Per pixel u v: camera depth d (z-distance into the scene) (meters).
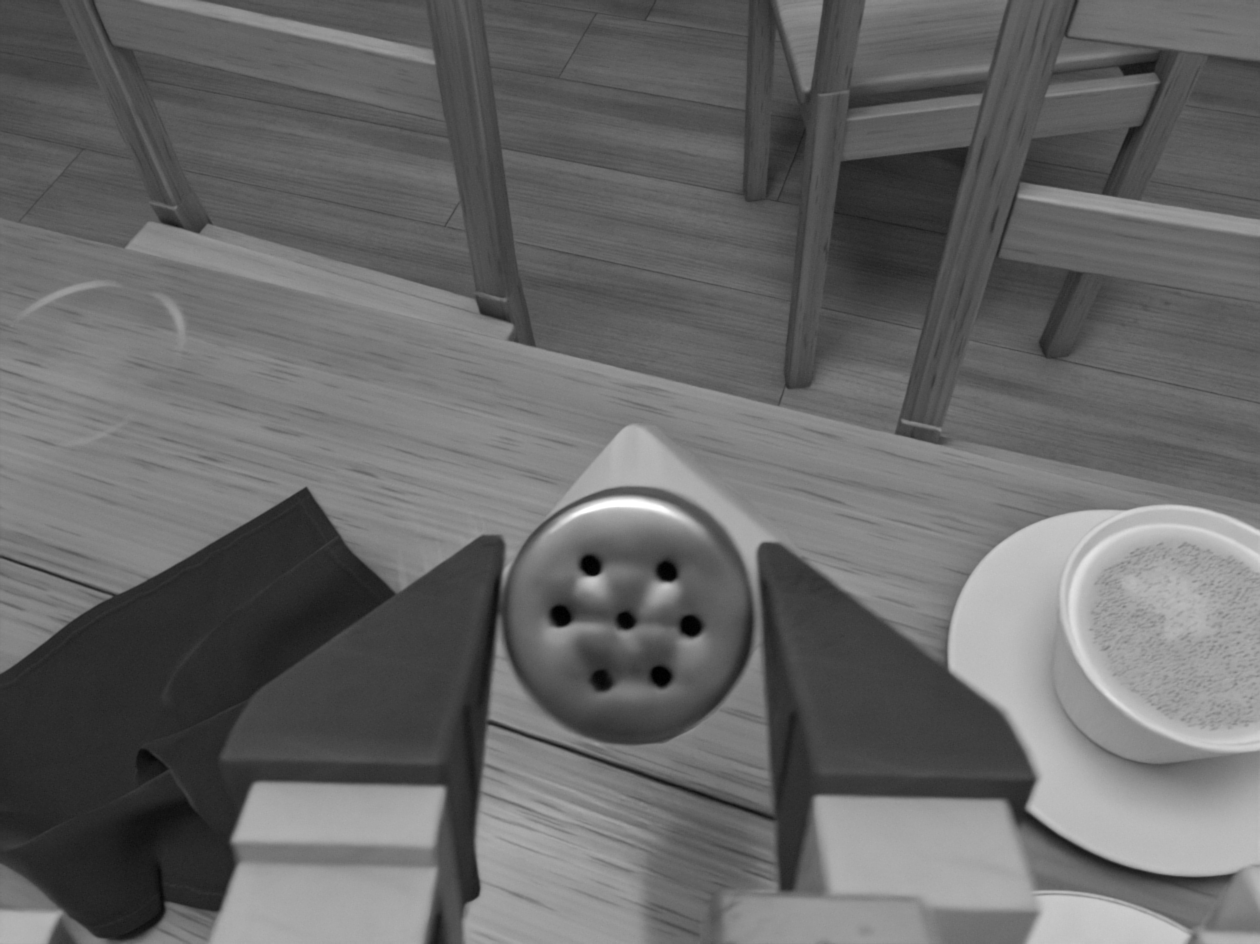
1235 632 0.342
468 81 0.725
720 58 1.783
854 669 0.138
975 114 1.041
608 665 0.158
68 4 0.828
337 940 0.110
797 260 1.208
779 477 0.455
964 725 0.127
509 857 0.377
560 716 0.159
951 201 1.564
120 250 0.560
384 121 1.757
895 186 1.590
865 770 0.119
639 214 1.596
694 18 1.848
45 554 0.460
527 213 1.614
